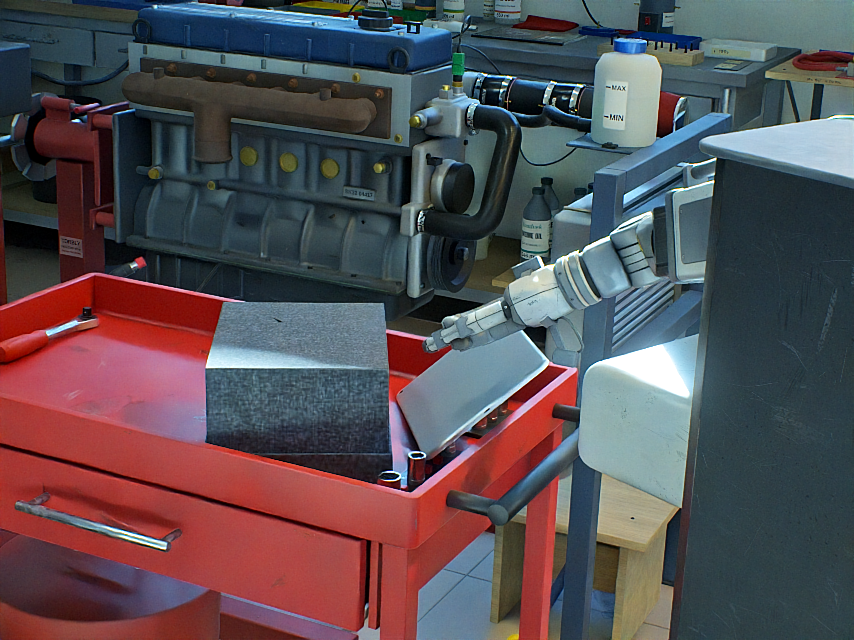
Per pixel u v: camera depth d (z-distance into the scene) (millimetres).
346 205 2879
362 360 1647
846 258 844
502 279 4506
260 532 1613
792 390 889
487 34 4451
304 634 2814
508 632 2981
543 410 1801
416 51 2744
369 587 1591
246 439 1639
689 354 1218
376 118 2768
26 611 1903
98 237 3291
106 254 5375
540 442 1900
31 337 2013
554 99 2915
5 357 1970
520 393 1930
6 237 5533
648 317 2838
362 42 2770
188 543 1662
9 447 1750
